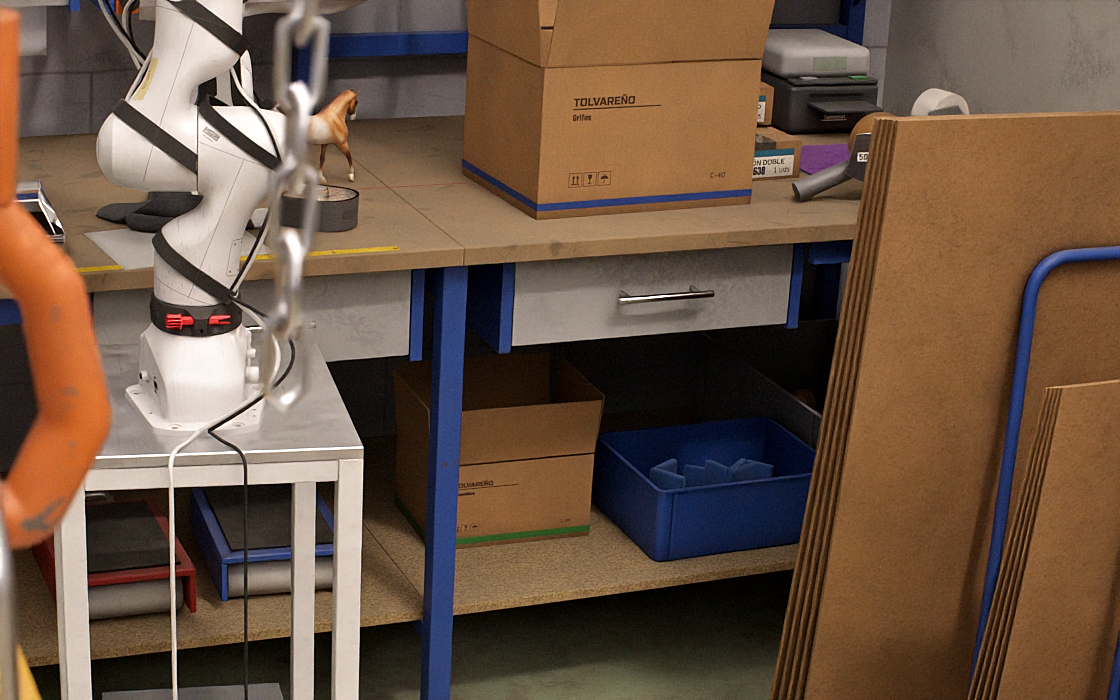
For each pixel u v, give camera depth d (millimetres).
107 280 3061
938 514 3376
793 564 3825
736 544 3835
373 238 3293
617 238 3375
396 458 3929
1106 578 3079
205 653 3872
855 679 3452
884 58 4541
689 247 3432
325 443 2668
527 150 3447
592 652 3977
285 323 673
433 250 3255
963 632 3507
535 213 3443
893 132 3053
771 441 4098
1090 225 3260
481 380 3954
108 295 3132
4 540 733
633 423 4427
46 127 3870
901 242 3128
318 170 3665
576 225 3427
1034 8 4029
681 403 4618
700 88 3500
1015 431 3309
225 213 2675
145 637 3385
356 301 3297
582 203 3470
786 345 4490
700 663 3958
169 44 2632
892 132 3052
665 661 3958
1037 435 2934
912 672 3498
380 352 3341
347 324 3303
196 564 3657
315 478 2664
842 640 3404
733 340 4433
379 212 3435
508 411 3710
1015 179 3165
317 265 3186
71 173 3565
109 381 2828
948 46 4317
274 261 3157
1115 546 3059
